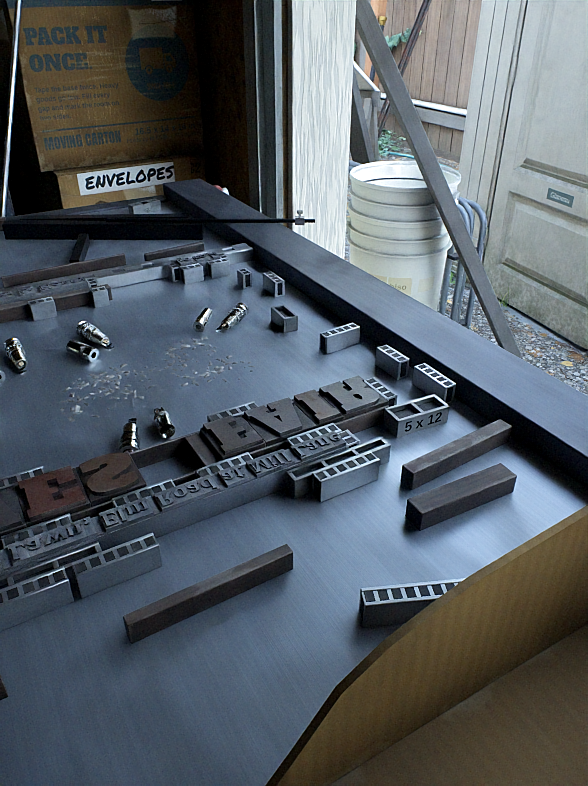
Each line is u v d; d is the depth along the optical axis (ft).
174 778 0.972
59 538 1.292
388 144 18.244
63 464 1.607
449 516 1.436
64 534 1.302
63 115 4.656
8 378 1.960
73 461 1.617
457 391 1.853
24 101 4.546
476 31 14.937
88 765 0.988
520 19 7.704
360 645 1.166
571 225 7.647
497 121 8.364
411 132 4.916
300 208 4.662
